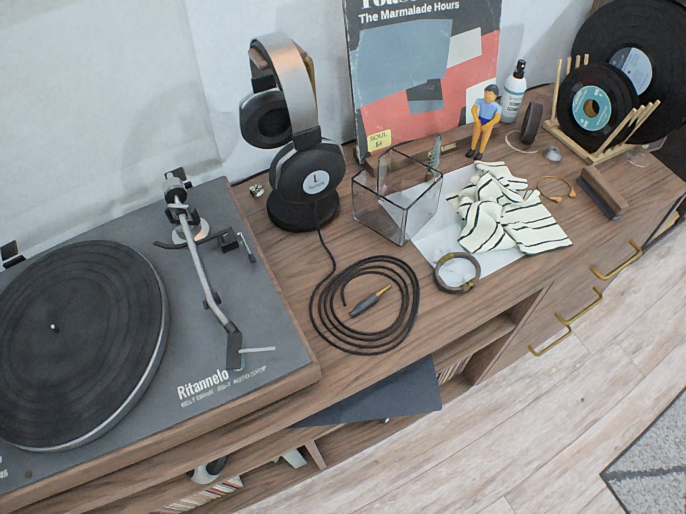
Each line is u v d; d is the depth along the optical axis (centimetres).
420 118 70.1
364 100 62.6
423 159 72.1
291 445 60.1
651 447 101.5
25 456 35.3
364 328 52.4
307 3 57.0
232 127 67.9
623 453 101.8
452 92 69.5
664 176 70.4
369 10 53.1
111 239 53.8
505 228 59.0
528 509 95.9
